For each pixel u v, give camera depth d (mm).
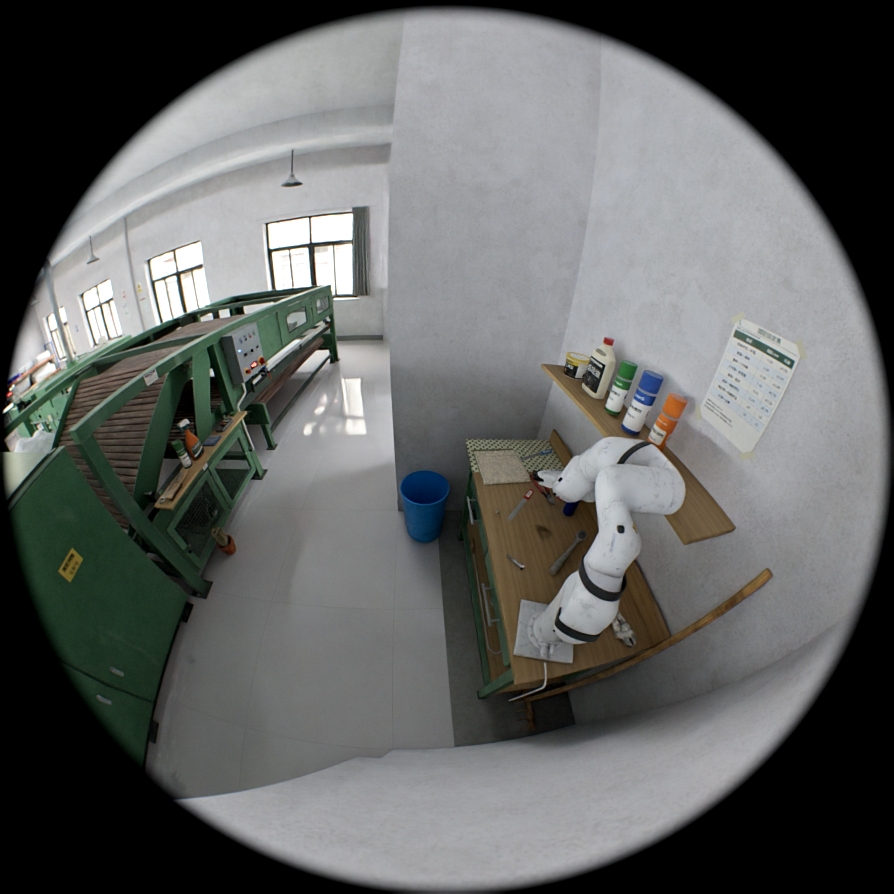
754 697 193
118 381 1310
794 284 279
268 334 2316
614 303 981
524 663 674
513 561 943
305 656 1256
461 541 1999
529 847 85
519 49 471
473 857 81
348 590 1625
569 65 505
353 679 1201
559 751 471
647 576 813
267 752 780
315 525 1999
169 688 845
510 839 104
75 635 400
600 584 442
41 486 398
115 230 2782
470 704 1145
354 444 2837
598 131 738
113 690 469
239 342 1744
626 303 909
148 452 1180
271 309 2319
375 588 1658
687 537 482
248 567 1634
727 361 521
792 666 185
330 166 3561
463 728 1041
